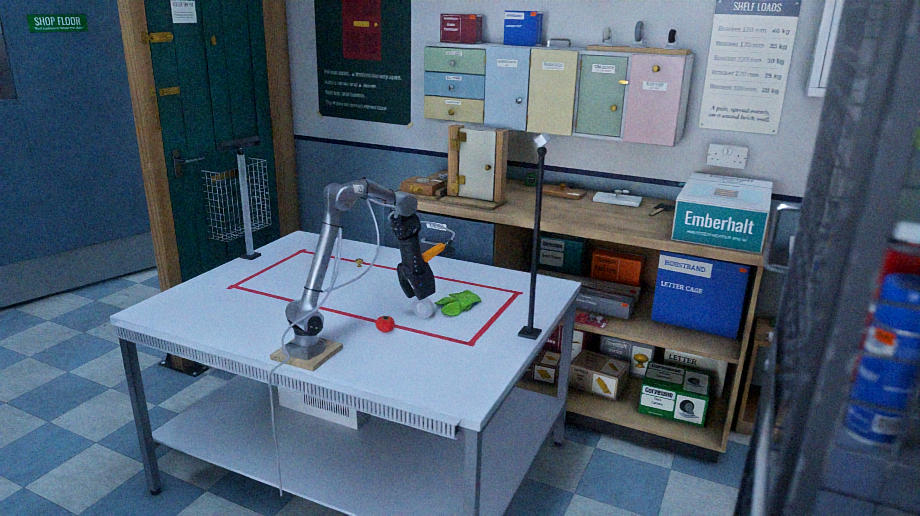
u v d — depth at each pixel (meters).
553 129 2.681
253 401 2.491
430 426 1.614
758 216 2.161
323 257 1.791
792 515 0.642
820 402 0.595
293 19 3.342
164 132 2.775
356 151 3.433
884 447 0.763
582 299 2.711
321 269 1.797
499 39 2.910
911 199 0.591
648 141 2.538
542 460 2.558
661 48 2.494
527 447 2.268
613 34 2.694
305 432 2.318
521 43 2.739
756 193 2.342
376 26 3.150
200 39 2.868
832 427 0.597
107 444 2.580
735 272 2.423
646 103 2.496
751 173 2.634
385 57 3.183
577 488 2.411
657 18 2.602
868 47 0.656
